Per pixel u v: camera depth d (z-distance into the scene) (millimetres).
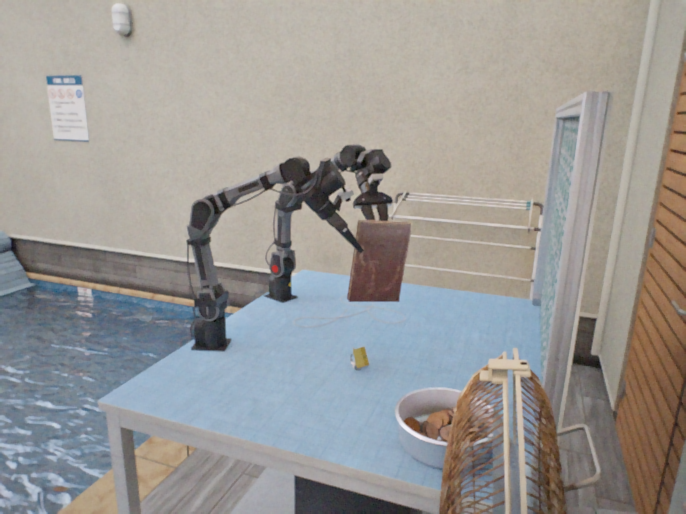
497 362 515
